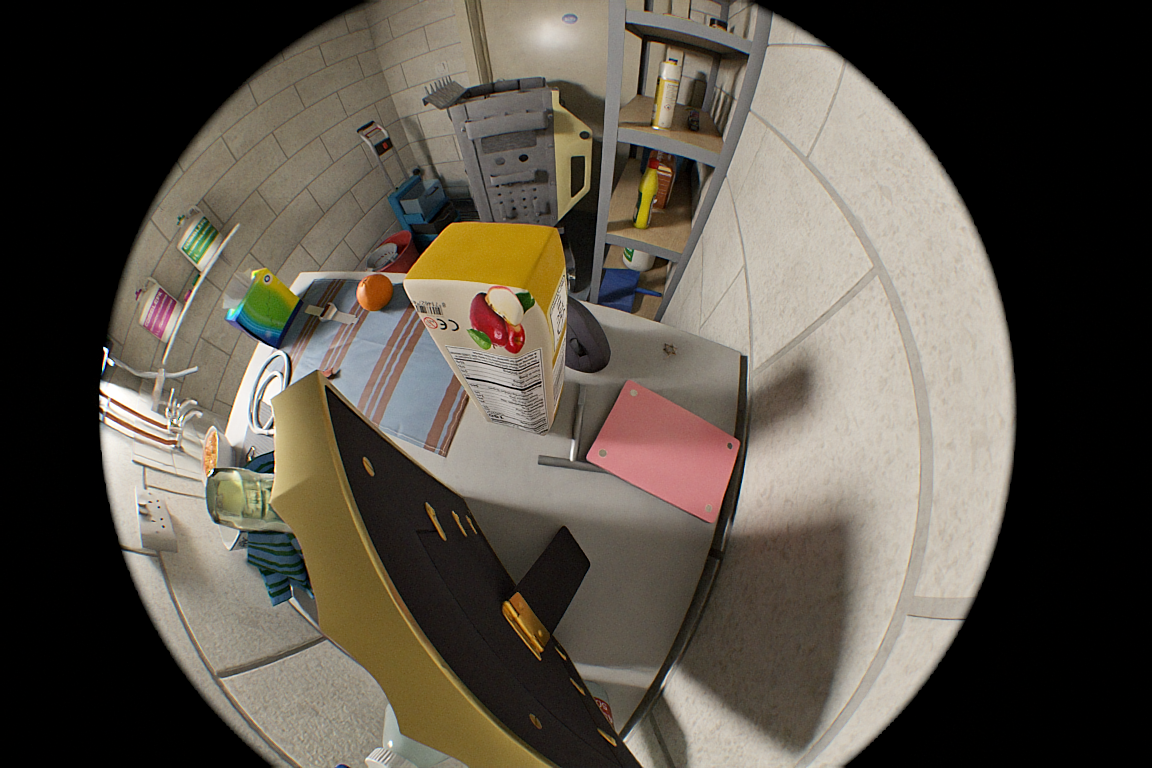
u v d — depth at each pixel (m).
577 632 0.232
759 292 0.305
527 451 0.289
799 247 0.202
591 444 0.289
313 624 0.220
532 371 0.159
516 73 0.680
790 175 0.190
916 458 0.059
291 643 0.153
